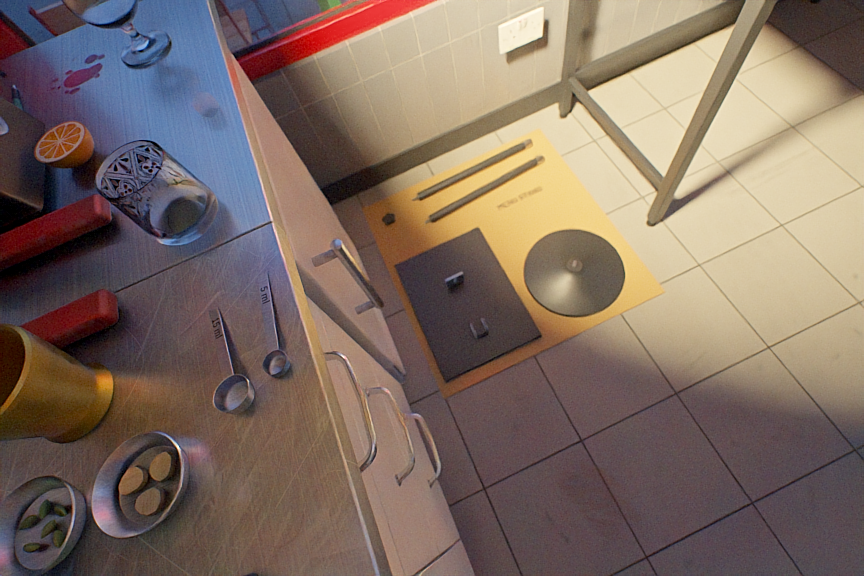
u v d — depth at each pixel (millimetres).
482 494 1181
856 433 1110
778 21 1740
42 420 393
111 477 410
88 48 757
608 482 1147
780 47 1682
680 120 1608
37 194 589
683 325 1290
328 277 810
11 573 387
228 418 431
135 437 413
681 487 1118
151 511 393
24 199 568
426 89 1439
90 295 485
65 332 470
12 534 408
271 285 490
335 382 624
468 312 1386
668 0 1549
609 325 1324
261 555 373
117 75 709
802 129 1512
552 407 1248
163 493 401
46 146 602
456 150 1710
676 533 1078
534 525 1131
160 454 414
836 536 1028
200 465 415
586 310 1333
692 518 1086
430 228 1566
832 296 1261
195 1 769
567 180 1564
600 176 1557
